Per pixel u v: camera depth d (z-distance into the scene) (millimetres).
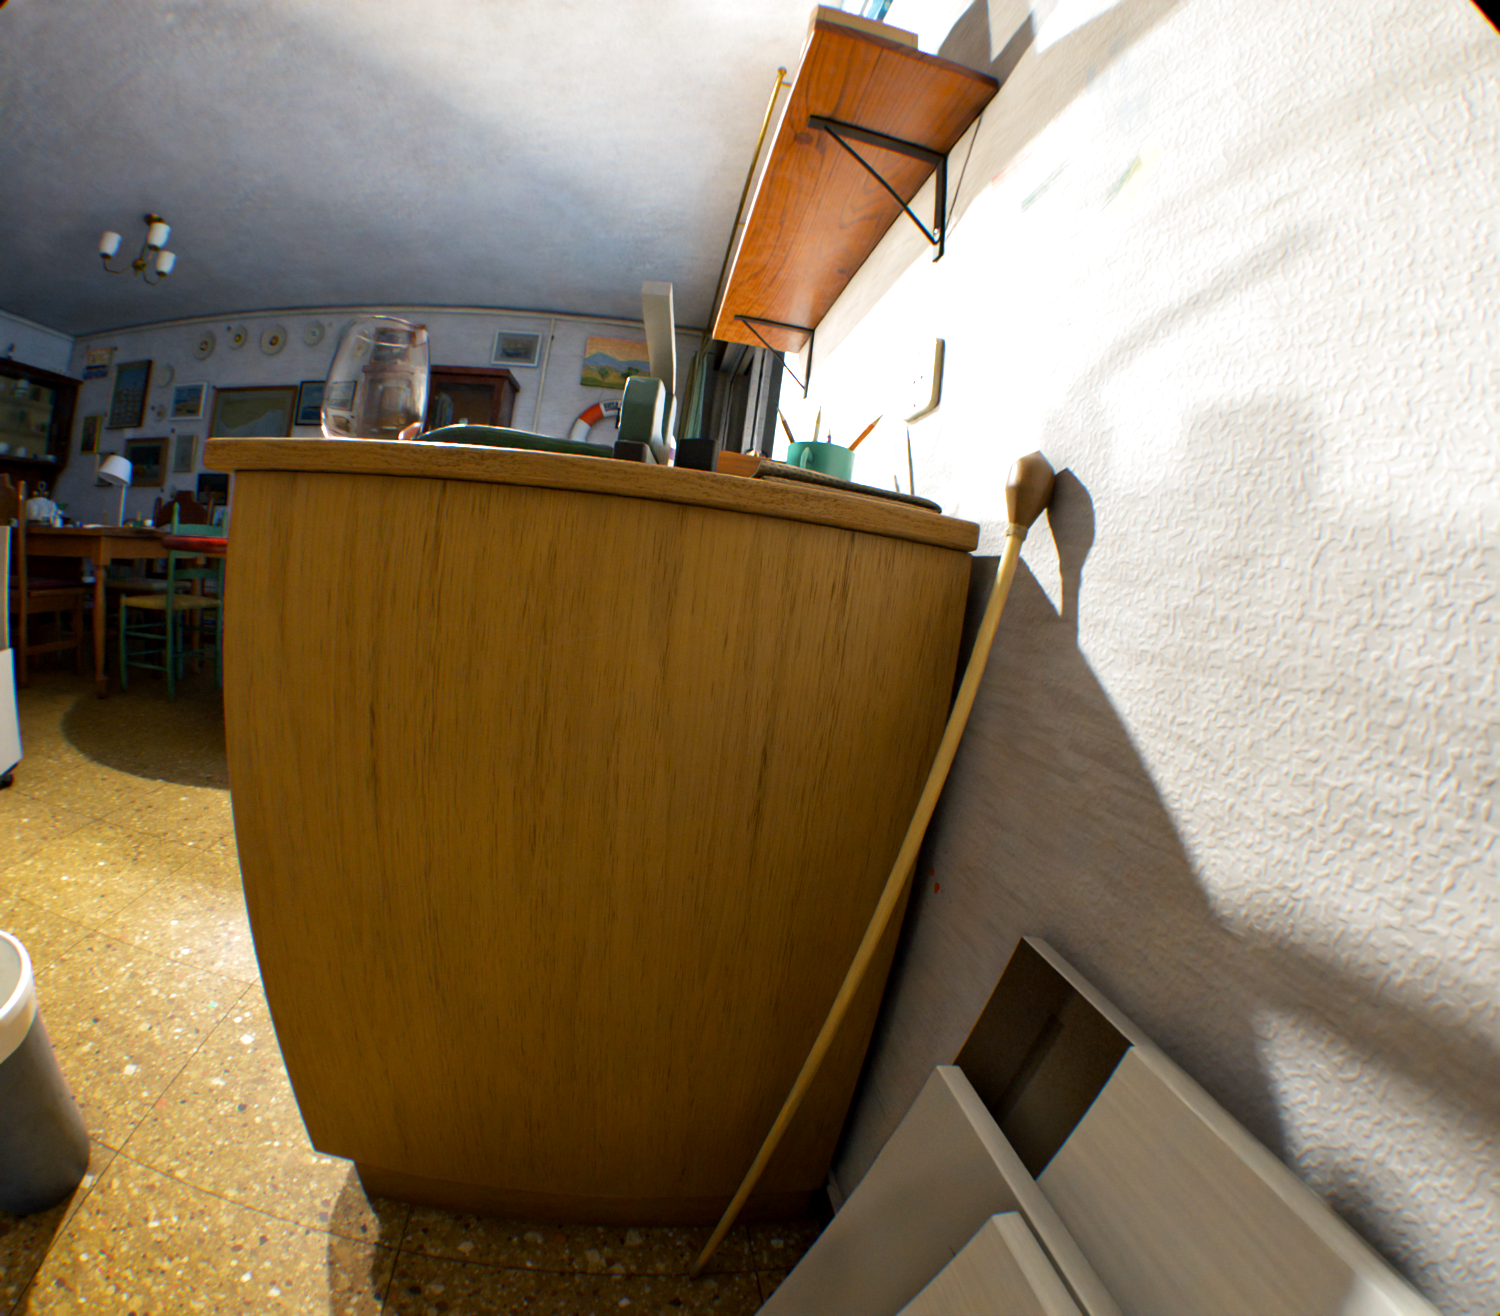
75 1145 295
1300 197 156
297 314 3177
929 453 582
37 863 742
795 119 517
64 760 1191
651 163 1929
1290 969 170
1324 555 179
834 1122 528
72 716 1511
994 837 413
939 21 518
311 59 1086
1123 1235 164
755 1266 486
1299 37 113
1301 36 112
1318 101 123
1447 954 104
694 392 3240
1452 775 117
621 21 1163
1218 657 238
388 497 378
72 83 636
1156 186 250
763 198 688
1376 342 140
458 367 3144
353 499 373
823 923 482
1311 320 170
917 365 602
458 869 428
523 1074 466
